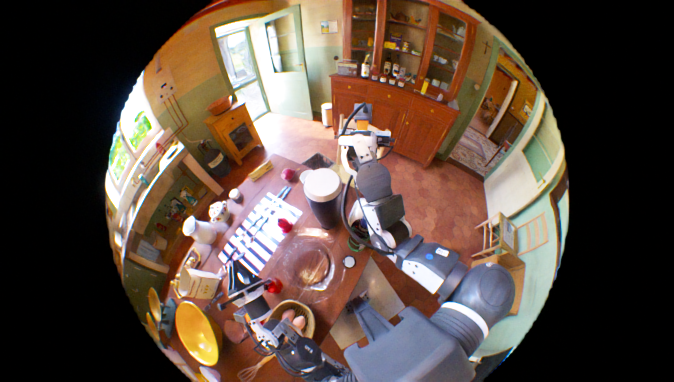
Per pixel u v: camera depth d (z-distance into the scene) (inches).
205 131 57.49
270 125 99.00
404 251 9.76
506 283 3.71
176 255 45.36
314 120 99.40
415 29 30.86
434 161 76.06
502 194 47.37
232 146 65.60
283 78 76.29
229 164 77.36
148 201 27.13
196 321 12.92
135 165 25.12
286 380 10.74
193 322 12.35
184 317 11.29
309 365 7.38
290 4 33.56
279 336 8.56
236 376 8.96
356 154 10.98
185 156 39.45
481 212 57.07
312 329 14.30
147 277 24.28
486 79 29.40
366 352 5.30
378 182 9.85
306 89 78.01
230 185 68.20
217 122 51.35
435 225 54.99
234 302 8.26
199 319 13.53
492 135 93.99
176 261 43.71
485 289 4.31
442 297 7.06
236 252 22.05
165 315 10.20
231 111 54.61
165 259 39.59
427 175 69.97
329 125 92.54
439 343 3.05
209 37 24.51
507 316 17.71
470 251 47.33
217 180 70.65
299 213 26.31
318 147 81.64
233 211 26.58
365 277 29.98
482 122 124.26
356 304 21.26
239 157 73.01
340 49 55.32
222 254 21.66
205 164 59.86
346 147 10.62
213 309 16.00
